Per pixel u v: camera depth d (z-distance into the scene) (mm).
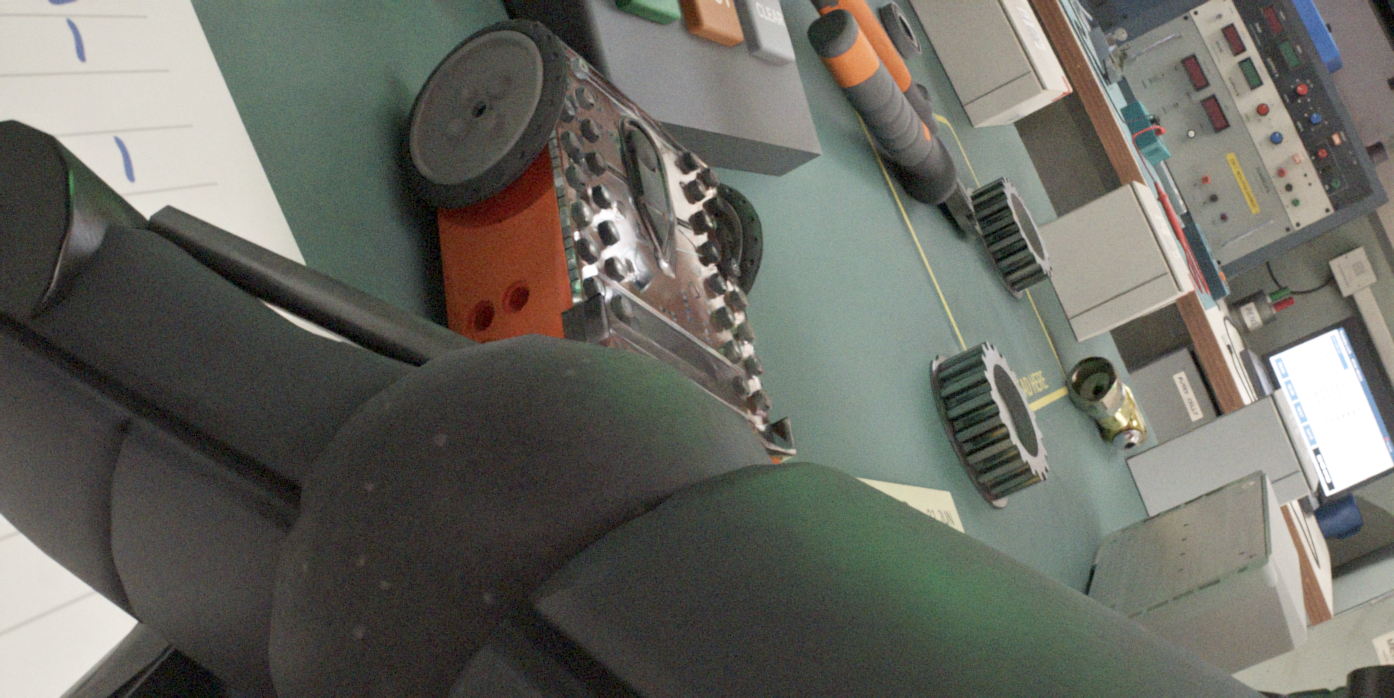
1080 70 2462
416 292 262
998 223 711
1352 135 2689
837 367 447
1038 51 859
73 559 52
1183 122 2817
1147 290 821
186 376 51
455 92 273
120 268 55
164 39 206
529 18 344
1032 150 3245
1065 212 3225
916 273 578
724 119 399
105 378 50
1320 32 2744
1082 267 835
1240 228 2787
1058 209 3231
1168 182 2740
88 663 150
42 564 150
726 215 320
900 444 469
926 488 457
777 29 449
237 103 237
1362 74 2945
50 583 150
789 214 469
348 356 52
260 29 252
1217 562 549
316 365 51
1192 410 2450
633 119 295
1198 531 603
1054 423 690
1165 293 817
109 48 194
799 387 411
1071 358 802
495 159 259
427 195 267
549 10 342
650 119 305
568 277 246
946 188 612
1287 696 158
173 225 61
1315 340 2907
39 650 144
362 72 277
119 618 156
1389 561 2810
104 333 53
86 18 192
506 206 265
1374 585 2678
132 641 63
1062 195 3225
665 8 369
